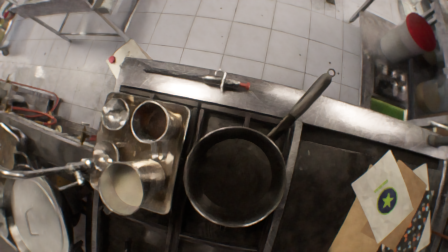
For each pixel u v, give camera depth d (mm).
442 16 453
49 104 1349
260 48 1373
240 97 449
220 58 1367
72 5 758
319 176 434
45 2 694
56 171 377
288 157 440
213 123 479
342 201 428
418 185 424
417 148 436
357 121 443
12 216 403
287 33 1384
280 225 426
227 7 1405
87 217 503
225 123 479
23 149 515
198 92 450
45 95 1140
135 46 1021
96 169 395
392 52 1083
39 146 540
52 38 1409
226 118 480
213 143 403
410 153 459
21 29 1439
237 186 403
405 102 1081
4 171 239
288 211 427
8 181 399
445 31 450
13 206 405
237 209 399
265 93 449
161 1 1417
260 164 407
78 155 537
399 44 983
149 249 451
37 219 401
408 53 970
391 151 460
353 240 417
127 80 454
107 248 450
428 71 1160
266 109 446
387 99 1138
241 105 447
